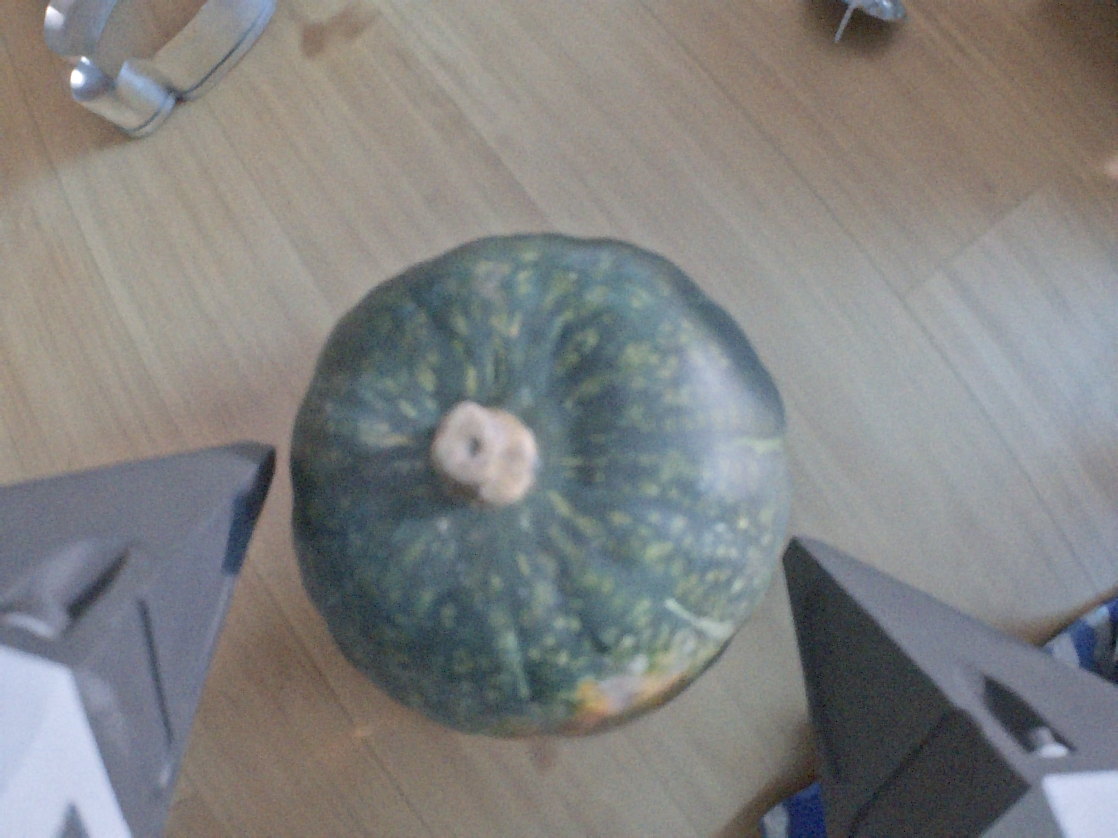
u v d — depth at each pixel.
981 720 0.069
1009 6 0.135
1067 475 0.126
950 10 0.137
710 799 0.131
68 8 0.158
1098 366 0.127
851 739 0.092
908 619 0.094
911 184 0.136
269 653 0.147
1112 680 0.106
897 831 0.077
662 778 0.133
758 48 0.143
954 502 0.129
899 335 0.134
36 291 0.166
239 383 0.154
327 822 0.142
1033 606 0.125
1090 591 0.123
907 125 0.137
